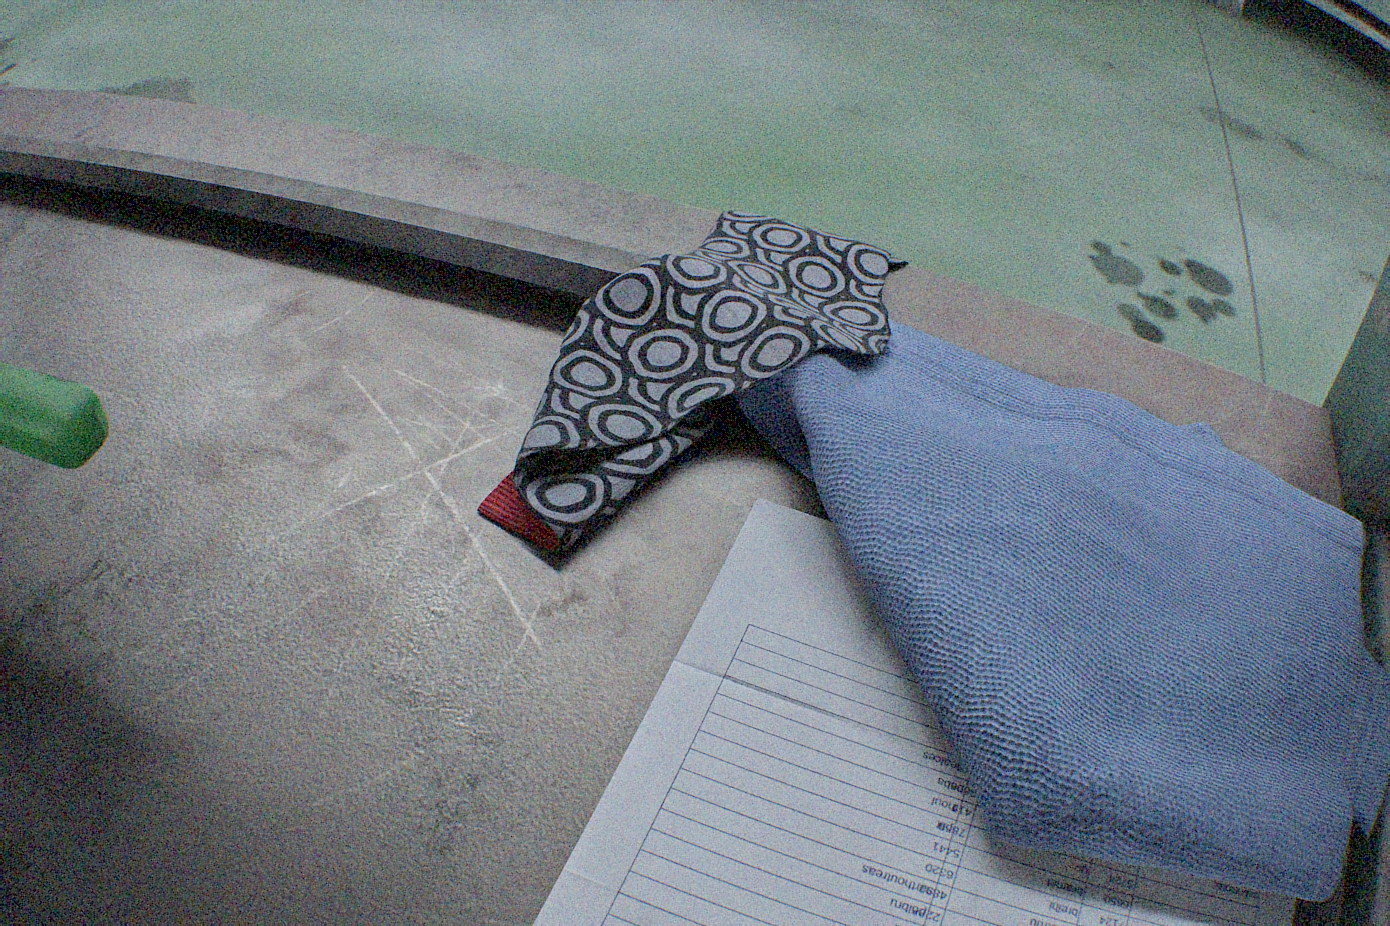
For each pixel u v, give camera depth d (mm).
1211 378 431
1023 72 1080
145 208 480
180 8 1139
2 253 453
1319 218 926
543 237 425
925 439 341
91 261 447
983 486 326
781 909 259
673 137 891
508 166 514
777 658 316
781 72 1010
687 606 328
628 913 256
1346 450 393
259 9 1117
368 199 442
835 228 800
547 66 990
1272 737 286
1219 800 258
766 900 260
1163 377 428
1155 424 396
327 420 377
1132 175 924
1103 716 283
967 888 264
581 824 274
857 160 884
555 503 342
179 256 450
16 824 251
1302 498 376
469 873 261
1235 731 285
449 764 284
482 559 336
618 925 253
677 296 407
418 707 296
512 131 885
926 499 323
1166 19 1343
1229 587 330
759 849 271
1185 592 324
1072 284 772
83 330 410
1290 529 359
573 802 278
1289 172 998
